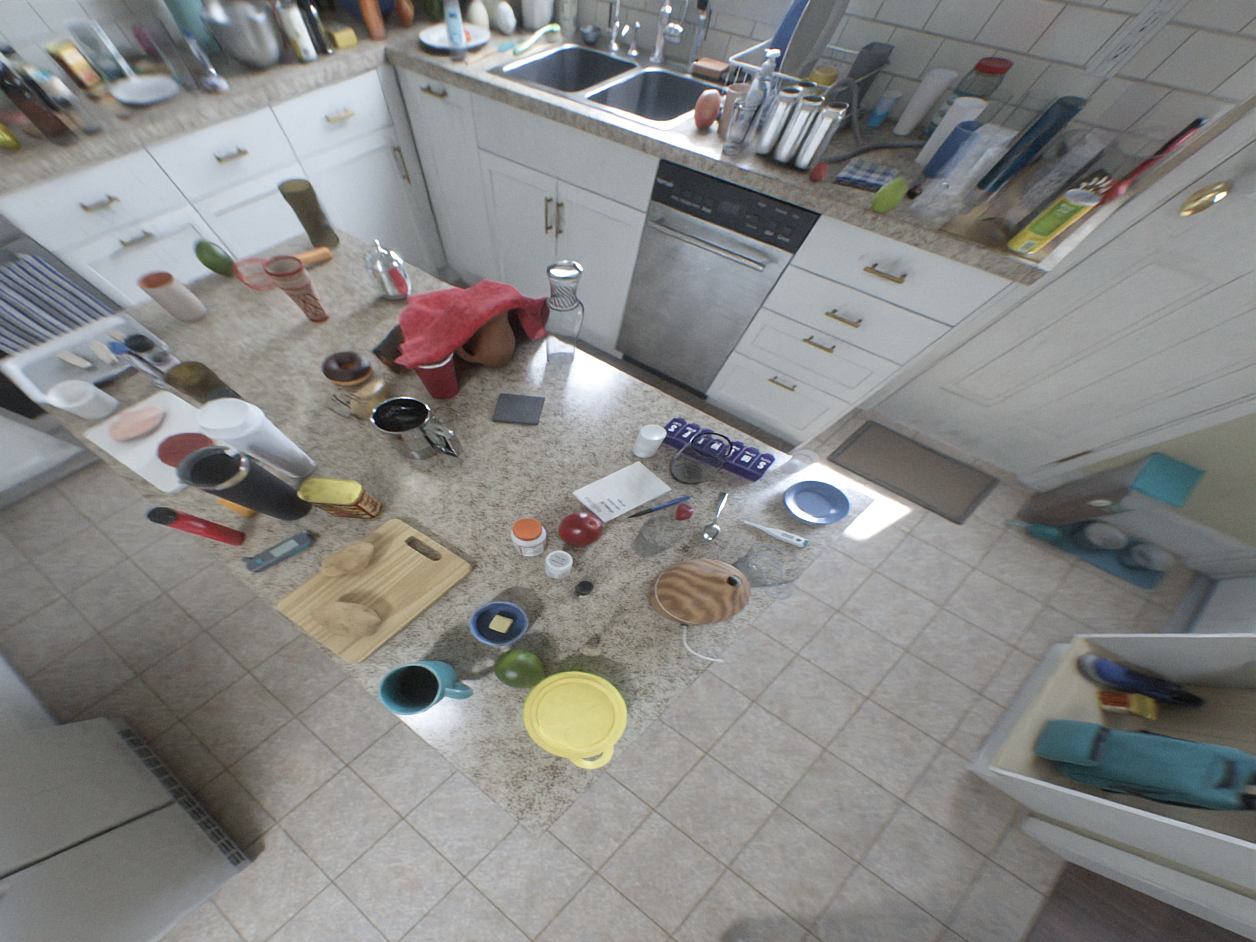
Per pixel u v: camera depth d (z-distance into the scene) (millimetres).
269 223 1454
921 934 1103
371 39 1311
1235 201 894
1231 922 848
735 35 1125
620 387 718
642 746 1289
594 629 548
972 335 1369
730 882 1150
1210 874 892
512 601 564
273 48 1179
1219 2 741
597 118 1099
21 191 1055
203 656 1409
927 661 1387
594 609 559
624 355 1915
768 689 1355
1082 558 1523
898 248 953
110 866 912
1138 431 1319
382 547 579
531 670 466
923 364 1521
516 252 1698
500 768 483
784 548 593
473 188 1556
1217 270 984
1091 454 1439
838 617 1449
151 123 1105
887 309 1068
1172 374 1170
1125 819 916
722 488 634
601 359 1956
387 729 1314
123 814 1028
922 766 1262
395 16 1384
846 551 1551
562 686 478
